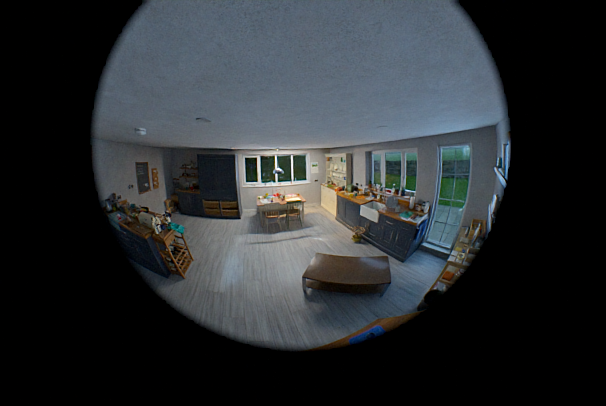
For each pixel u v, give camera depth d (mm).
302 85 341
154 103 279
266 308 736
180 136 1052
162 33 78
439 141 1487
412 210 1750
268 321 497
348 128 1010
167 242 859
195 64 189
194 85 265
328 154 4997
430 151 1673
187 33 108
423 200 1677
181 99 319
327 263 1431
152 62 120
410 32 115
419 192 1807
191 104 376
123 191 904
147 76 145
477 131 713
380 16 108
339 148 4734
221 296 741
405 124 827
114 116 190
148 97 227
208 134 1052
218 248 1970
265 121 725
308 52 211
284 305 833
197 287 705
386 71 246
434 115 529
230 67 231
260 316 564
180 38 110
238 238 2556
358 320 409
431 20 70
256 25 139
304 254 2145
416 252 1300
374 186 3095
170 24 73
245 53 198
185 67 186
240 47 180
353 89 358
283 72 276
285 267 1736
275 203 3184
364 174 3462
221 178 3579
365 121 768
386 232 1874
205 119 563
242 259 1812
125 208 649
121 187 867
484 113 257
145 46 74
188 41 125
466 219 642
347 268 1247
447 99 299
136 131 473
